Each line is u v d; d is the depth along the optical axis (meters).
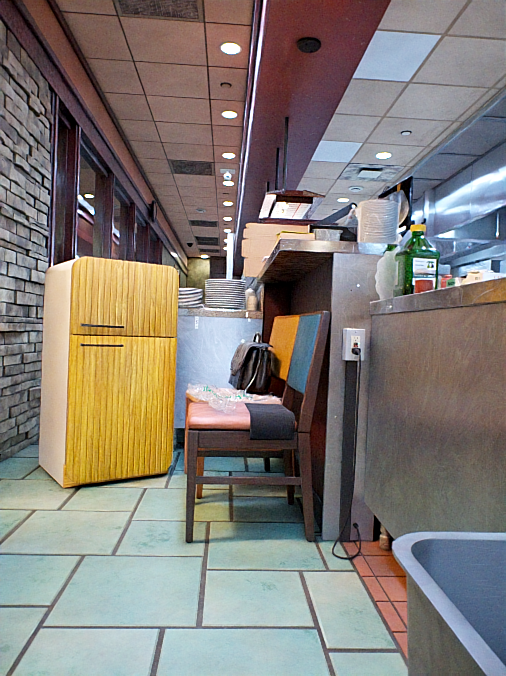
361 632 1.386
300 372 2.091
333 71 3.197
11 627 1.347
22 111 3.026
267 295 3.334
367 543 1.980
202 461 2.414
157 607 1.471
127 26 3.729
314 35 2.818
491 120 4.243
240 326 3.319
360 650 1.313
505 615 0.493
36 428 3.421
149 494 2.459
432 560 0.489
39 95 3.248
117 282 2.566
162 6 3.482
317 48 2.909
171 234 11.161
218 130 5.614
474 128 4.447
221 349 3.314
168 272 2.721
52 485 2.539
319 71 3.203
